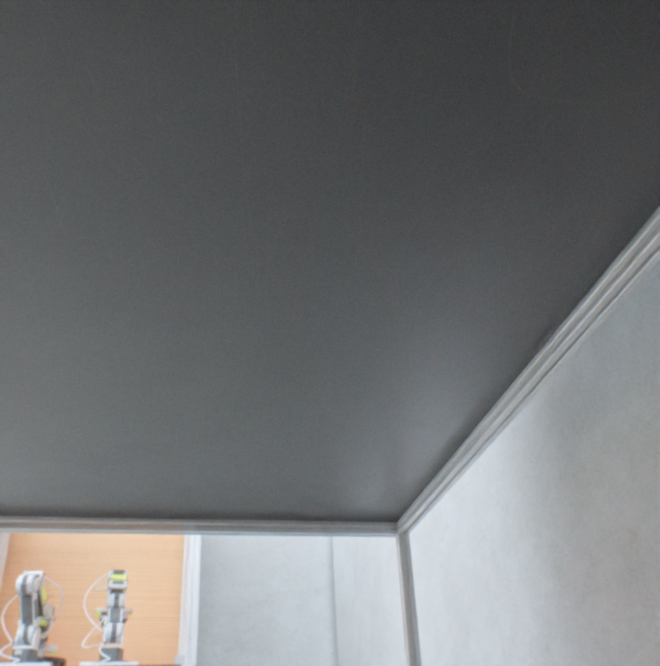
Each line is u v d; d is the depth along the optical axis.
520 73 0.712
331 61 0.691
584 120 0.766
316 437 1.417
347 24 0.659
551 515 1.736
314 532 1.832
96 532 1.757
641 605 1.374
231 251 0.925
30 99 0.714
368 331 1.099
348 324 1.080
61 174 0.800
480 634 2.119
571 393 1.672
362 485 1.649
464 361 1.189
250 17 0.649
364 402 1.299
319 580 4.294
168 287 0.984
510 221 0.898
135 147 0.772
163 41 0.666
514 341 1.142
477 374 1.228
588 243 0.942
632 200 0.875
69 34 0.656
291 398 1.274
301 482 1.618
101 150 0.773
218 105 0.730
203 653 3.997
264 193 0.839
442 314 1.068
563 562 1.669
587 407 1.601
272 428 1.374
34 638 3.060
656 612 1.329
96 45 0.666
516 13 0.657
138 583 4.044
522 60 0.699
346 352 1.149
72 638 3.844
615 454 1.485
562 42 0.684
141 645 3.895
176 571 4.115
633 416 1.430
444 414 1.354
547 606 1.733
